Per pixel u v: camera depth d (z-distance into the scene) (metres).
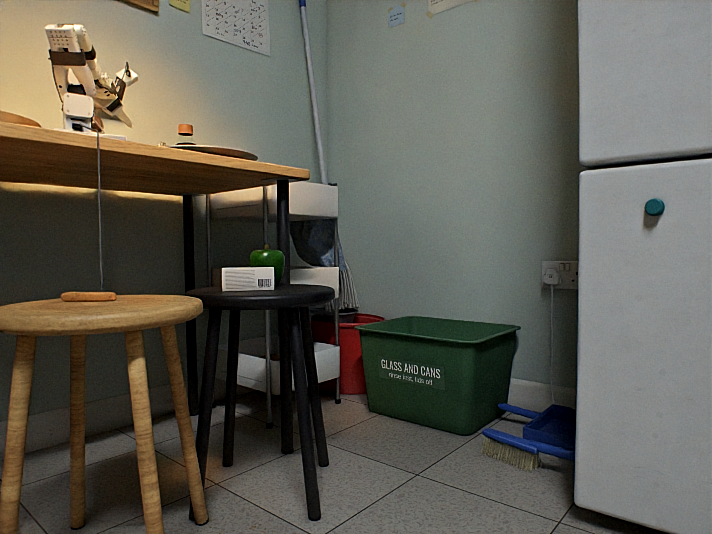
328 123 2.136
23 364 0.695
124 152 0.883
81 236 1.374
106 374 1.435
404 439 1.354
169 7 1.559
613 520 0.926
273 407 1.643
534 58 1.542
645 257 0.815
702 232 0.761
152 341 1.545
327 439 1.360
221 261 1.737
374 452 1.269
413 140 1.853
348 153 2.067
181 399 0.891
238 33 1.766
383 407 1.546
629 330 0.836
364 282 2.038
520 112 1.580
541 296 1.560
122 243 1.465
